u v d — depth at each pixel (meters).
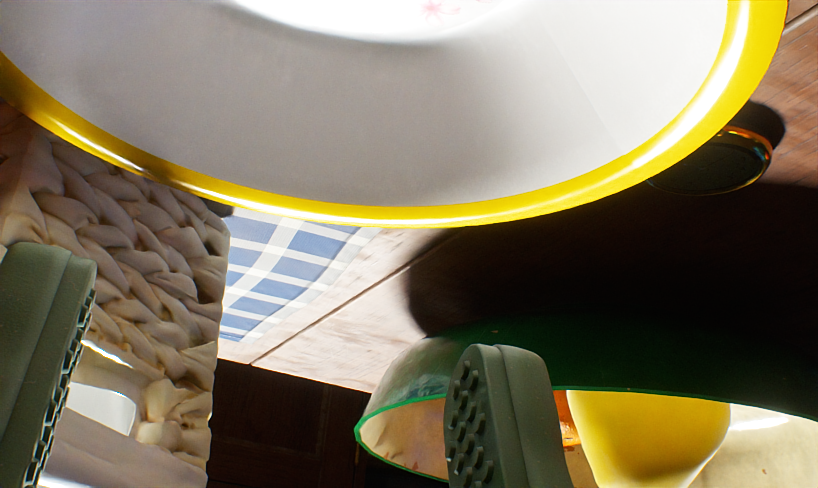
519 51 0.302
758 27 0.227
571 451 0.688
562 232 0.452
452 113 0.322
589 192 0.310
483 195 0.327
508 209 0.327
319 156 0.334
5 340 0.112
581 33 0.283
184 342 0.425
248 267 0.527
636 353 0.441
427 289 0.535
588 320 0.460
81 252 0.364
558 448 0.129
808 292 0.489
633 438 0.502
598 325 0.456
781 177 0.387
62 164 0.362
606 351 0.444
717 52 0.242
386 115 0.328
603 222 0.439
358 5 0.301
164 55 0.305
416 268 0.509
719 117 0.263
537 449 0.127
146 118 0.311
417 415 0.636
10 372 0.108
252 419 1.558
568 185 0.311
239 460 1.523
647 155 0.287
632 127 0.284
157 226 0.414
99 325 0.371
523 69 0.304
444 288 0.532
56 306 0.119
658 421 0.498
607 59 0.279
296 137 0.331
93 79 0.295
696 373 0.434
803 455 0.594
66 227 0.358
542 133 0.308
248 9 0.307
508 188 0.322
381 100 0.327
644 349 0.443
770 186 0.394
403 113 0.327
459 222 0.338
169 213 0.424
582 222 0.441
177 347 0.420
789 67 0.321
